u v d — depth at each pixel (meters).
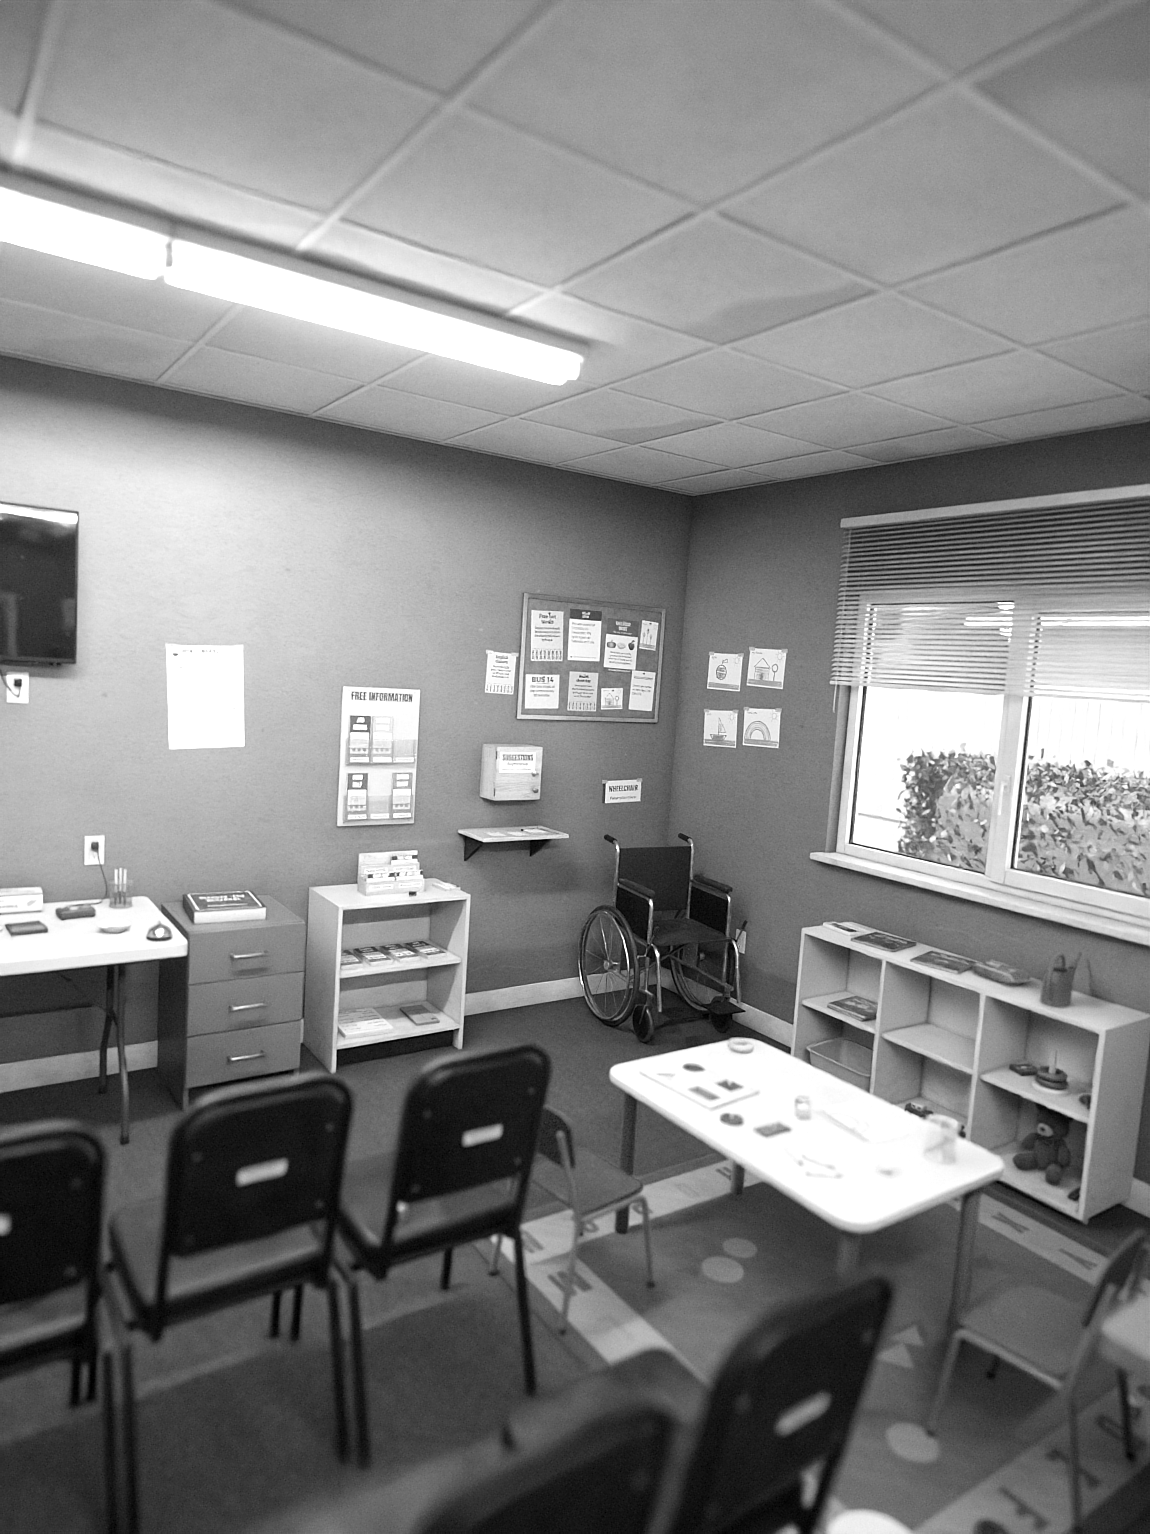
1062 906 3.736
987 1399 2.458
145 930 3.482
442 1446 2.208
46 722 3.721
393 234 2.314
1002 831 3.915
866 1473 2.202
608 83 1.658
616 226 2.197
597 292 2.585
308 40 1.595
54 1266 1.756
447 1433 2.246
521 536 4.792
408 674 4.537
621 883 4.860
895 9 1.438
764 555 4.925
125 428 3.758
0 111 1.873
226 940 3.701
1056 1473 2.237
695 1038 4.804
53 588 3.603
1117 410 3.317
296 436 4.126
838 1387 1.454
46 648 3.613
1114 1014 3.372
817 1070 3.158
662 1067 3.071
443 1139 2.129
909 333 2.724
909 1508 2.115
